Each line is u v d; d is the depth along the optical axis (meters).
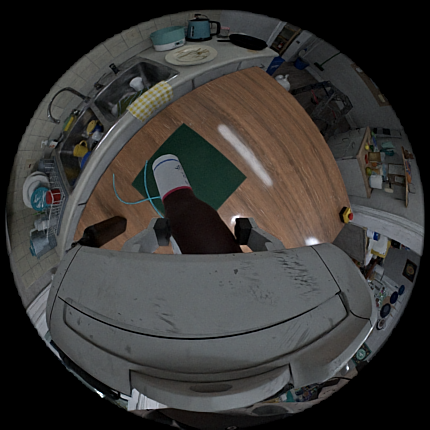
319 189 0.490
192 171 0.437
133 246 0.072
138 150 0.401
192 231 0.102
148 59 0.248
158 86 0.327
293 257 0.061
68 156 0.403
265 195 0.478
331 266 0.053
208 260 0.060
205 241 0.098
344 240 1.013
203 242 0.097
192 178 0.442
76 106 0.233
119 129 0.371
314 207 0.508
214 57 0.278
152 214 0.461
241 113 0.397
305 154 0.449
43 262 0.277
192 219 0.108
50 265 0.339
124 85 0.359
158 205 0.453
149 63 0.266
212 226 0.106
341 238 1.059
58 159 0.320
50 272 0.312
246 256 0.063
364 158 0.501
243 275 0.053
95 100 0.284
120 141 0.449
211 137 0.415
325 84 0.473
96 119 0.423
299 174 0.468
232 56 0.297
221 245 0.099
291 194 0.485
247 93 0.372
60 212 0.381
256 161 0.447
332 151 0.908
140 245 0.073
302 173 0.468
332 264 0.054
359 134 0.563
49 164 0.265
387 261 0.944
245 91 0.369
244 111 0.395
